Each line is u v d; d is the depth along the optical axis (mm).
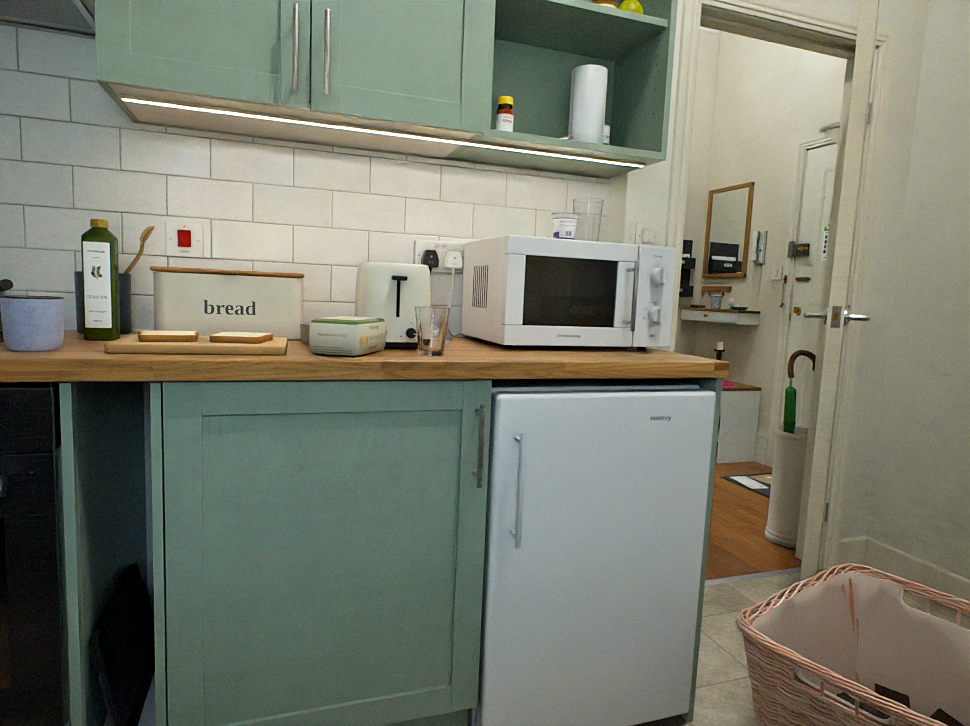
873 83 2227
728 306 4234
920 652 1484
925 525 2269
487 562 1278
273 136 1567
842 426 2360
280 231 1612
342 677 1214
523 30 1664
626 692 1421
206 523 1094
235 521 1110
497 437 1238
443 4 1385
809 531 1743
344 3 1316
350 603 1201
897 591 1540
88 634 1093
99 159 1459
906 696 1479
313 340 1160
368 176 1669
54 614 1005
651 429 1357
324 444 1147
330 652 1199
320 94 1315
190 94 1245
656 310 1516
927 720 1030
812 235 3657
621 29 1631
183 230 1519
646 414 1348
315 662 1192
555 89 1805
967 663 1412
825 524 2412
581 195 1886
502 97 1536
